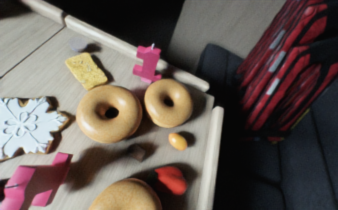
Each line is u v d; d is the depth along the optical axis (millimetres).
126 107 195
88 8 1261
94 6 1295
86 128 170
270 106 496
